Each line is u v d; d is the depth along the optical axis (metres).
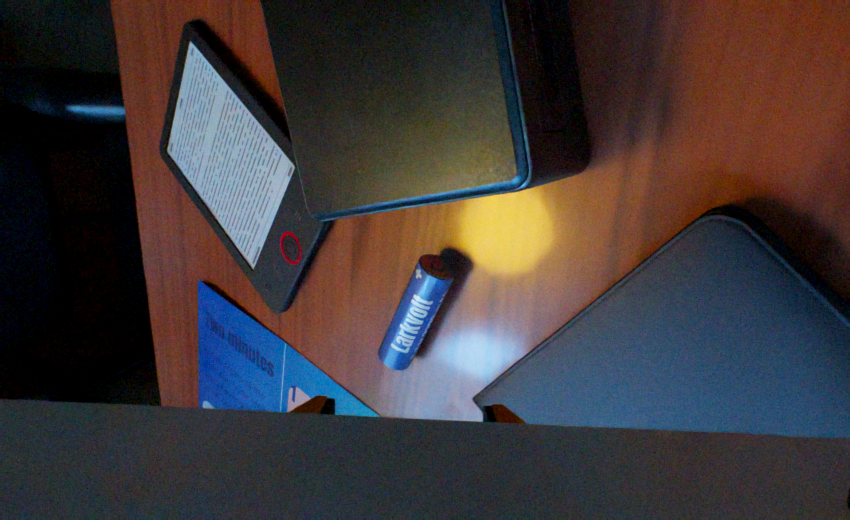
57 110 0.645
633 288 0.178
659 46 0.169
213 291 0.393
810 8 0.144
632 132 0.181
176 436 0.052
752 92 0.156
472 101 0.159
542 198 0.209
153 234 0.446
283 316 0.348
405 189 0.185
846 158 0.146
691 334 0.169
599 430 0.059
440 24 0.160
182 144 0.364
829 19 0.142
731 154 0.164
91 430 0.052
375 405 0.309
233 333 0.391
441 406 0.274
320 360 0.334
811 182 0.153
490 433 0.057
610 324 0.186
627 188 0.187
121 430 0.053
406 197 0.186
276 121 0.292
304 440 0.053
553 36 0.172
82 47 2.184
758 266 0.153
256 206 0.325
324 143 0.206
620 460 0.052
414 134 0.177
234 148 0.325
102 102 0.636
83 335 1.310
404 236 0.261
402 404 0.294
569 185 0.200
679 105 0.170
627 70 0.177
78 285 1.265
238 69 0.310
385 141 0.185
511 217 0.220
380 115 0.184
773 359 0.156
